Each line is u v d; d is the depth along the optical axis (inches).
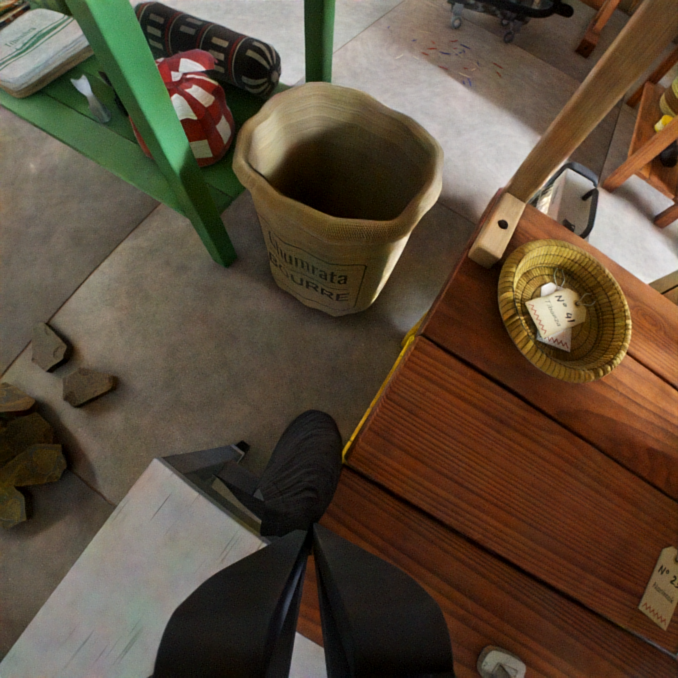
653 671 9.77
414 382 11.91
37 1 32.81
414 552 10.26
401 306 35.38
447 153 43.00
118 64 13.34
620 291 12.78
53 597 11.37
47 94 29.41
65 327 30.50
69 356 29.77
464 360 12.53
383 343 33.94
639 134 43.19
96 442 27.94
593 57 57.57
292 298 34.20
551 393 12.43
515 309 11.86
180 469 14.32
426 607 2.21
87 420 28.36
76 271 32.24
